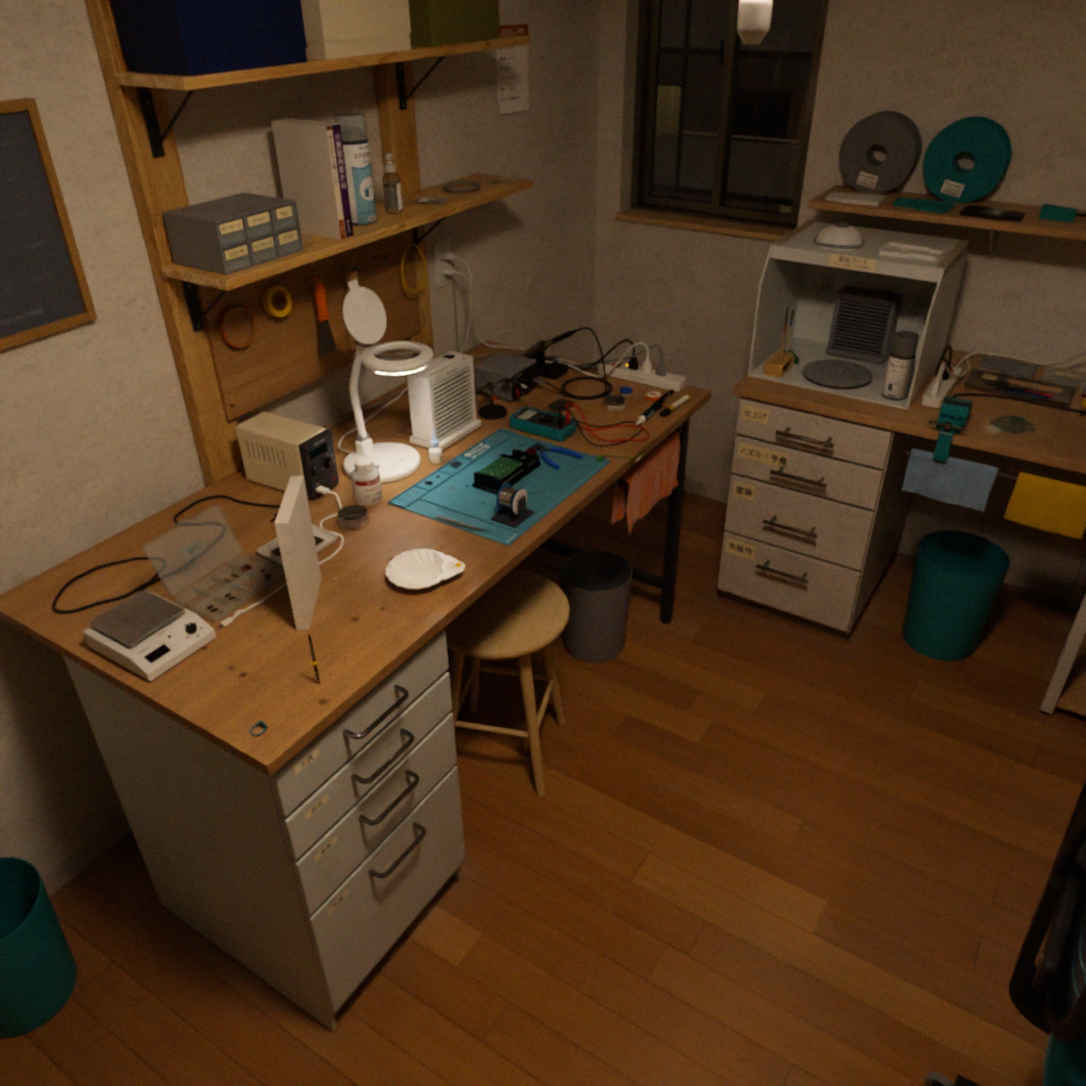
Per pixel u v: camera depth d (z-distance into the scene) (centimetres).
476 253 251.8
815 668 249.4
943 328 231.7
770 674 247.5
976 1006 168.8
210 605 153.3
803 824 204.7
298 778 132.5
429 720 159.7
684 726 231.3
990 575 249.7
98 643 141.7
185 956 179.5
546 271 284.9
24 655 170.2
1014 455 204.5
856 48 236.2
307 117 189.4
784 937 181.2
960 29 222.0
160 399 179.1
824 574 247.7
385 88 201.0
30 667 172.0
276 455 182.1
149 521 178.2
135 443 177.2
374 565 164.1
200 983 174.7
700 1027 166.2
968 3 218.7
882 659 252.2
